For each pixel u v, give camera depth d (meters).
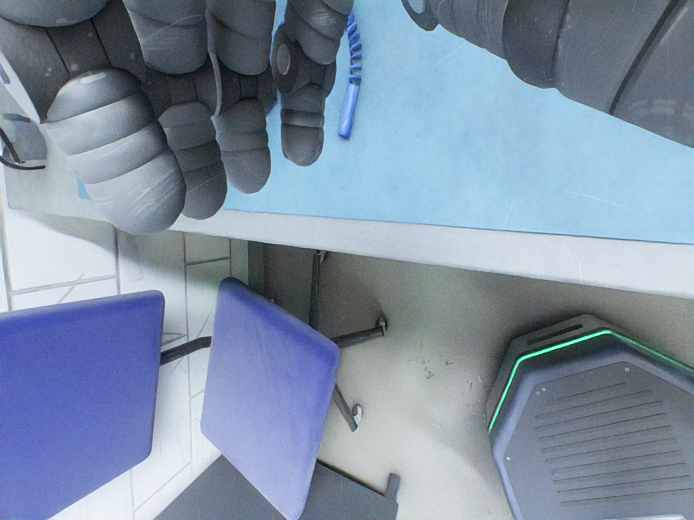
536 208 0.181
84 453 0.633
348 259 1.128
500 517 0.973
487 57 0.184
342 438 1.224
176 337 0.950
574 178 0.171
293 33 0.071
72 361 0.562
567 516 0.670
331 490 1.035
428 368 1.031
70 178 0.435
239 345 0.791
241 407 0.812
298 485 0.751
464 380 0.981
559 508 0.675
